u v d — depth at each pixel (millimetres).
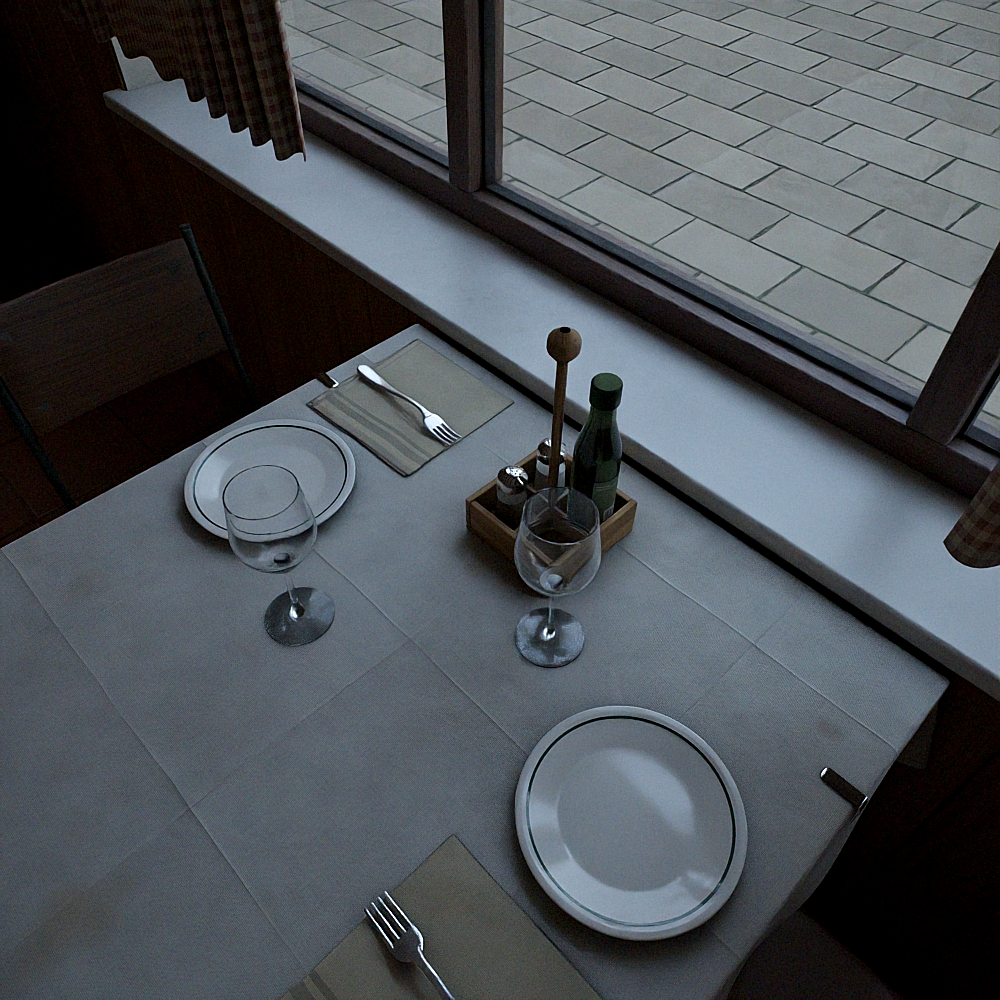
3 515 1943
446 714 793
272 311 1699
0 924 672
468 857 703
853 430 1005
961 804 971
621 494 917
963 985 1160
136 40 1394
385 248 1289
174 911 677
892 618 847
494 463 1018
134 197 1942
